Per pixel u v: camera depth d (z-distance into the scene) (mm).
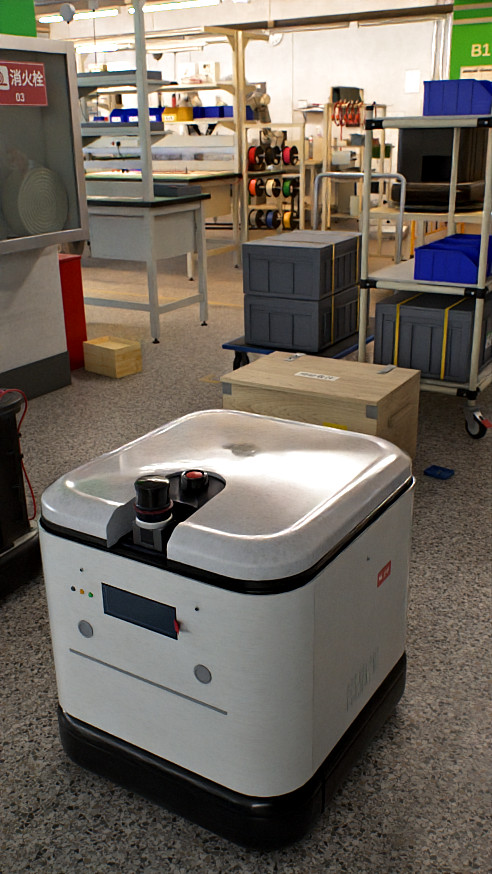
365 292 3353
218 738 1359
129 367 4230
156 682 1400
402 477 1547
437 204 5704
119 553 1365
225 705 1326
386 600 1575
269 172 7488
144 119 4388
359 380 2903
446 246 3307
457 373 3312
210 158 14034
